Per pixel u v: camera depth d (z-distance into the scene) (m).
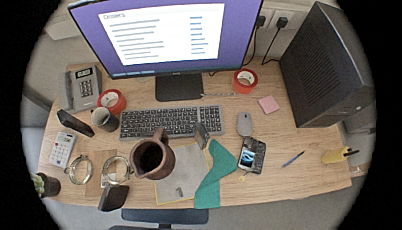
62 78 0.638
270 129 0.659
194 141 0.634
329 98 0.463
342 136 0.669
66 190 0.543
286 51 0.708
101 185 0.556
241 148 0.608
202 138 0.454
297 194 0.556
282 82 0.756
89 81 0.678
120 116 0.672
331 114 0.509
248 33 0.483
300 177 0.581
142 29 0.437
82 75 0.680
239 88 0.697
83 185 0.555
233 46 0.527
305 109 0.587
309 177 0.580
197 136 0.529
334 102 0.442
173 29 0.449
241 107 0.698
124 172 0.581
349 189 1.200
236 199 0.551
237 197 0.554
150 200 0.545
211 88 0.735
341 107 0.455
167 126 0.635
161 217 0.751
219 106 0.677
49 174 0.562
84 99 0.669
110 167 0.584
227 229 1.108
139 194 0.552
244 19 0.438
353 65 0.361
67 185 0.551
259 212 1.155
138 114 0.657
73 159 0.593
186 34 0.469
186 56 0.548
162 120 0.644
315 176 0.581
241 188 0.566
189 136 0.638
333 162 0.602
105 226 1.089
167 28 0.444
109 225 1.094
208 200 0.543
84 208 1.132
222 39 0.497
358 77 0.347
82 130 0.561
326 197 1.186
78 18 0.371
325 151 0.622
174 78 0.740
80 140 0.626
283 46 0.775
